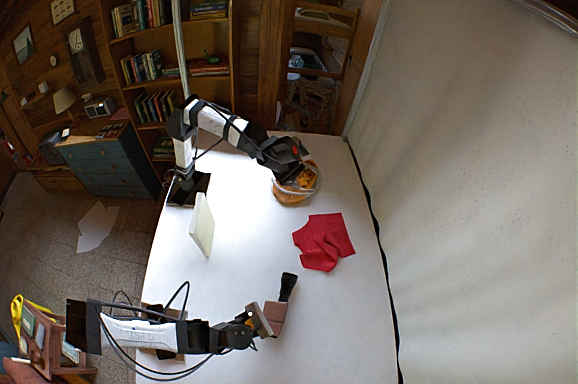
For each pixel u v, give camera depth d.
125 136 1.172
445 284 0.411
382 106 0.804
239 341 0.331
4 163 1.203
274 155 0.548
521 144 0.208
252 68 1.226
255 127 0.539
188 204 0.816
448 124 0.437
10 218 1.122
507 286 0.214
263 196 0.895
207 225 0.676
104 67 0.984
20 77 0.569
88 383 0.535
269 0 0.830
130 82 0.975
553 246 0.117
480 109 0.315
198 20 0.725
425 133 0.542
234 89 1.105
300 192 0.901
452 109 0.409
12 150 1.411
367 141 0.971
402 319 0.571
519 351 0.107
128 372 0.806
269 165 0.582
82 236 1.379
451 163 0.437
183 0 0.682
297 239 0.777
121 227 1.533
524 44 0.116
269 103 1.444
